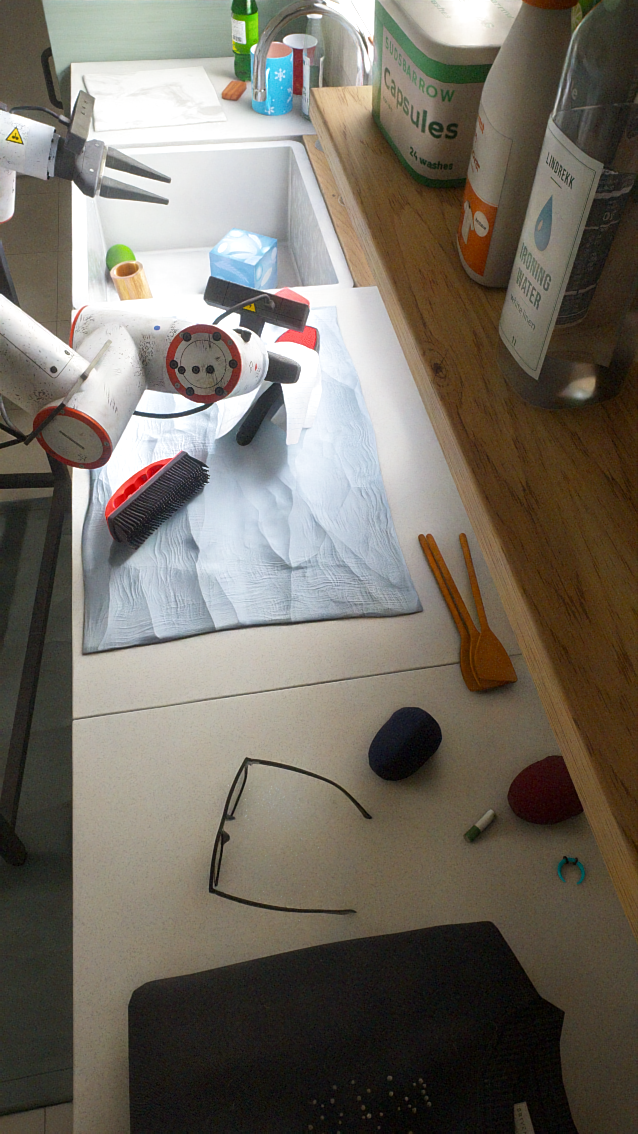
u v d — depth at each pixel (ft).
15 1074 4.877
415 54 2.092
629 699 1.297
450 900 2.717
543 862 2.805
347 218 5.363
